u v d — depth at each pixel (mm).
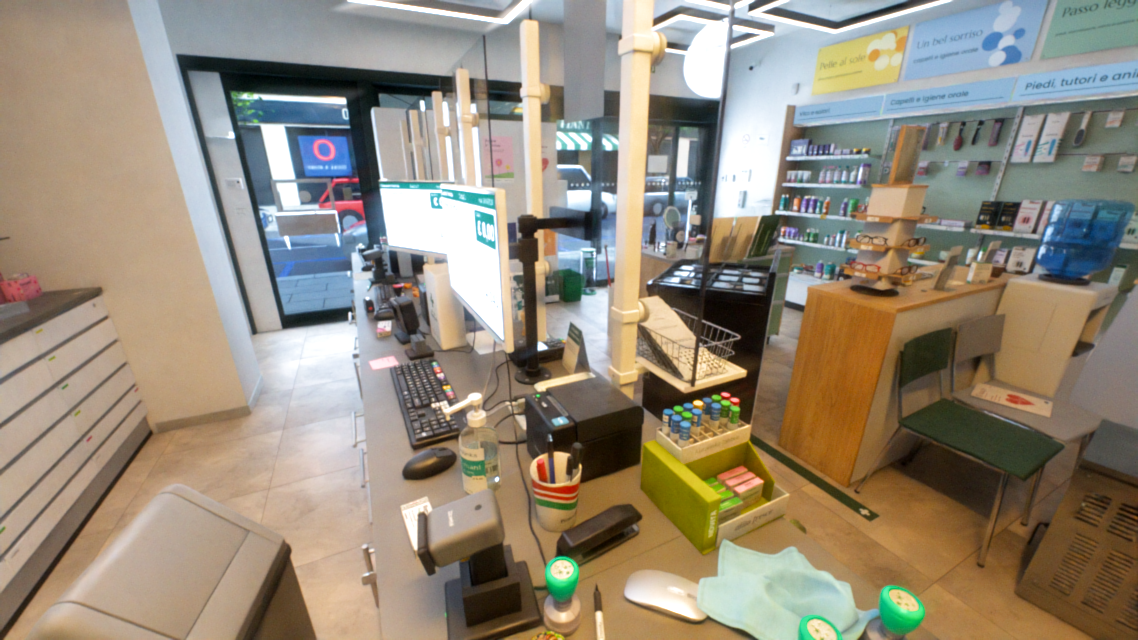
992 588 1616
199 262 2456
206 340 2587
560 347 1358
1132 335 2271
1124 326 2306
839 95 4496
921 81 3843
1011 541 1823
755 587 570
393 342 1512
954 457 2371
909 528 1898
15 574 1528
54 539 1732
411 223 1937
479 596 533
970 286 2156
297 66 3729
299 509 2020
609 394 860
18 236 2100
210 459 2375
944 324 2068
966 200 3684
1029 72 3090
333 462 2352
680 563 652
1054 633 1452
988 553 1767
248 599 883
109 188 2194
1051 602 1503
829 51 4501
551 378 1244
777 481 2198
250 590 899
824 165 4745
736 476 776
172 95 2407
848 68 4362
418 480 831
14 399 1634
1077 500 1400
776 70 5087
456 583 604
